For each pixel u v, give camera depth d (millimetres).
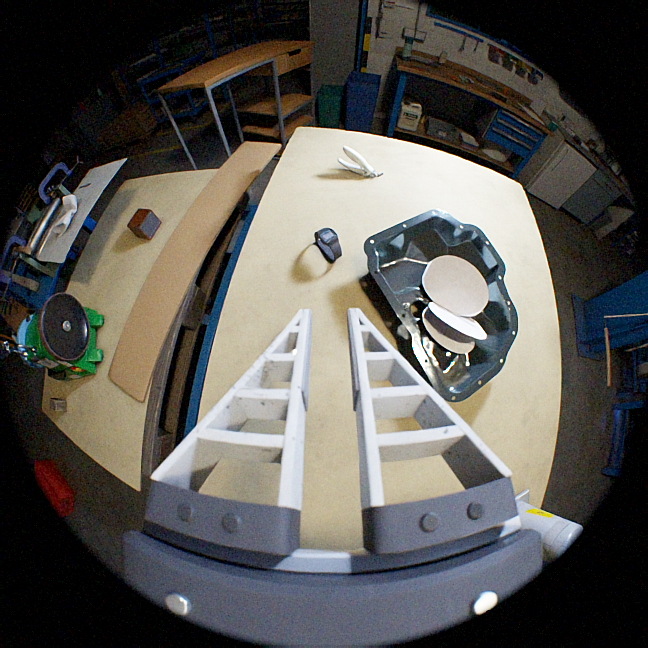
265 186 1652
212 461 64
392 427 397
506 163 1636
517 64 746
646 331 638
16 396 1036
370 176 563
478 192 571
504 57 782
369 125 1778
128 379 583
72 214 489
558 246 1614
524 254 514
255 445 55
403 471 373
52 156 2122
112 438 532
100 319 622
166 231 748
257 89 2308
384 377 87
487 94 1000
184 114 1849
